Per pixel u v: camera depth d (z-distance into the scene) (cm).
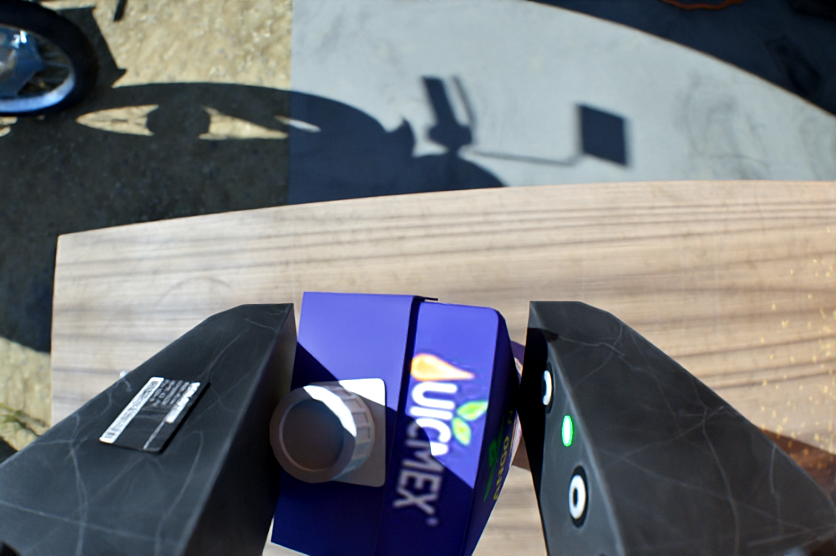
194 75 128.6
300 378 9.1
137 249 30.0
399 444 8.2
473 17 106.8
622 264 21.7
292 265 26.7
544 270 22.8
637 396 6.5
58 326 31.3
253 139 119.6
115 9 144.7
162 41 134.7
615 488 5.0
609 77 95.3
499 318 8.0
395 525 8.0
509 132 101.0
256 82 122.0
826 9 70.9
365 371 8.6
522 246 23.3
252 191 117.5
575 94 97.4
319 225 26.6
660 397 6.4
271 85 120.5
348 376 8.7
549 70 99.8
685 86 89.2
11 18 93.6
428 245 24.7
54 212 137.7
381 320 8.6
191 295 28.4
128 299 29.7
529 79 101.0
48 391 129.4
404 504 8.0
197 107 126.4
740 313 19.3
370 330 8.6
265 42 123.2
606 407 6.4
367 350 8.6
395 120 109.1
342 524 8.3
